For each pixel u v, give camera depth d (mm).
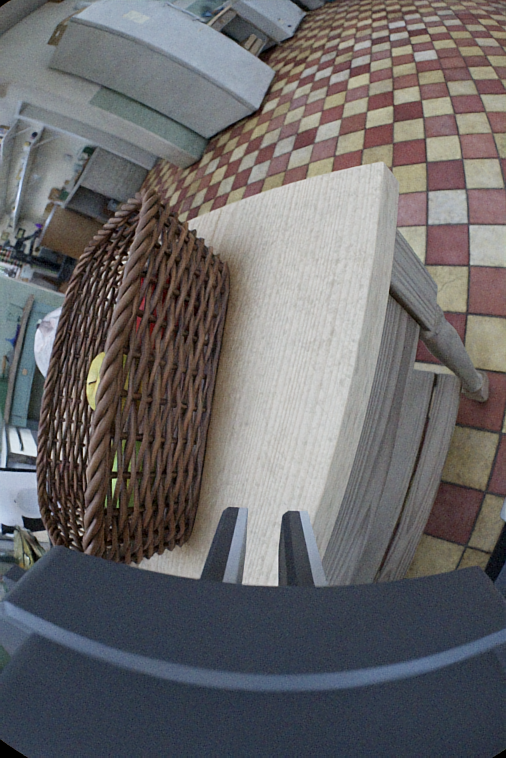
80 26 841
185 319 230
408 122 1039
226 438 239
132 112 1859
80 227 3443
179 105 1895
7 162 2860
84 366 342
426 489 663
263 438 214
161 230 204
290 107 1671
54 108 1550
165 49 1268
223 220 308
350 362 182
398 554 663
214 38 1455
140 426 323
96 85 1565
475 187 822
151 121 1991
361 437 238
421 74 989
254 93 1813
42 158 3052
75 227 3396
